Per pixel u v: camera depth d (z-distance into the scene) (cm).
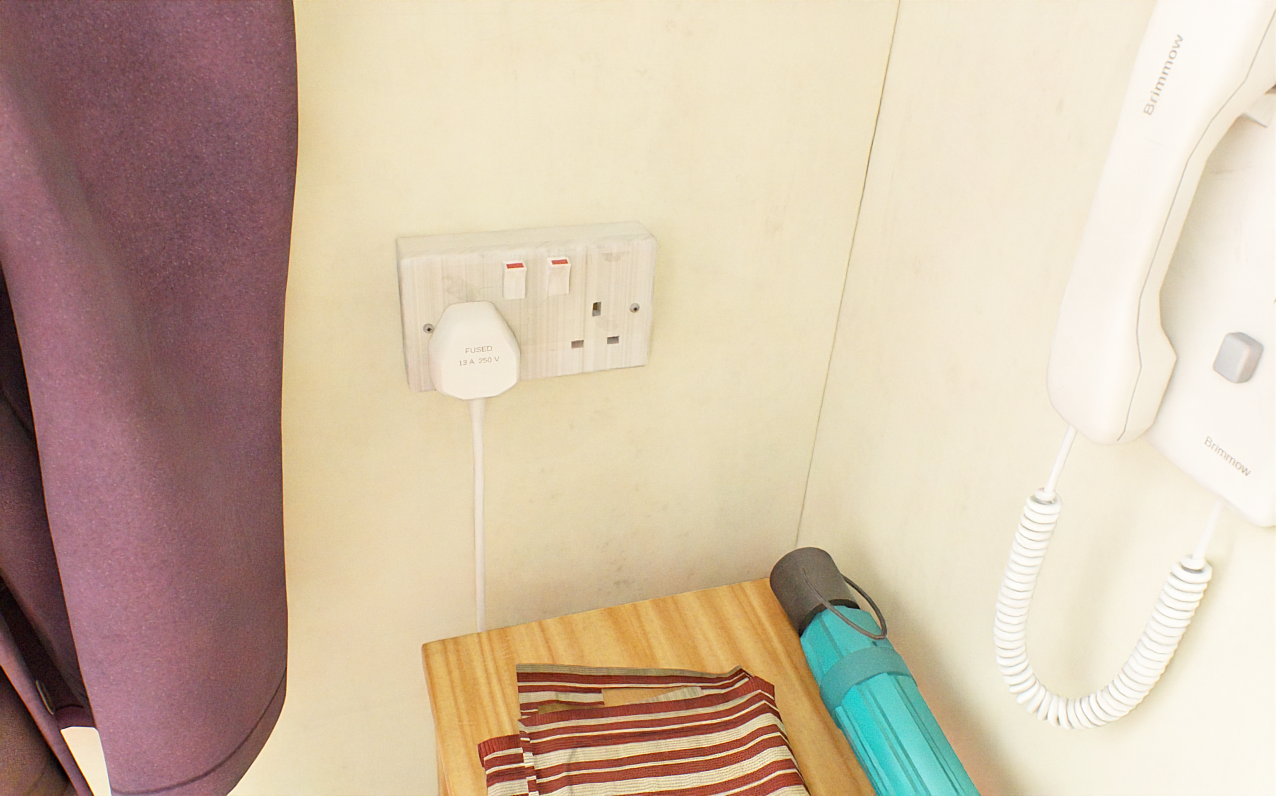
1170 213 37.5
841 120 63.9
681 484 75.9
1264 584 42.5
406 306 58.1
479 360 58.6
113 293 44.2
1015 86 52.7
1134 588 49.3
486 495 70.9
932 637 66.3
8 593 57.7
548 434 69.8
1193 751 47.2
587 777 56.1
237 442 54.4
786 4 58.9
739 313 69.3
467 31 54.4
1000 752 61.1
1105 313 40.2
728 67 59.9
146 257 48.8
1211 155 39.2
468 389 59.4
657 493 75.7
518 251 58.4
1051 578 54.8
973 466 59.9
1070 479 52.5
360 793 82.8
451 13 53.7
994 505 58.5
